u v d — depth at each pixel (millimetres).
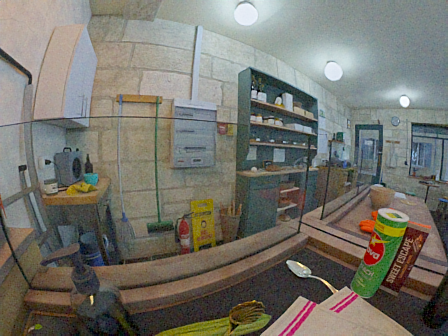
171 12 1129
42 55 409
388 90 1978
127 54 1147
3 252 76
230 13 1195
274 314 201
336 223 533
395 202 663
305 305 207
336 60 1727
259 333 162
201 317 198
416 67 936
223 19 1297
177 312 203
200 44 1448
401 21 494
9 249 92
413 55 788
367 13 675
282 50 1823
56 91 540
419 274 133
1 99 204
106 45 1015
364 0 549
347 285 228
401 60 1023
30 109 405
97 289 109
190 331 146
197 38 1418
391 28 665
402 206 583
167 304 219
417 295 105
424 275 121
